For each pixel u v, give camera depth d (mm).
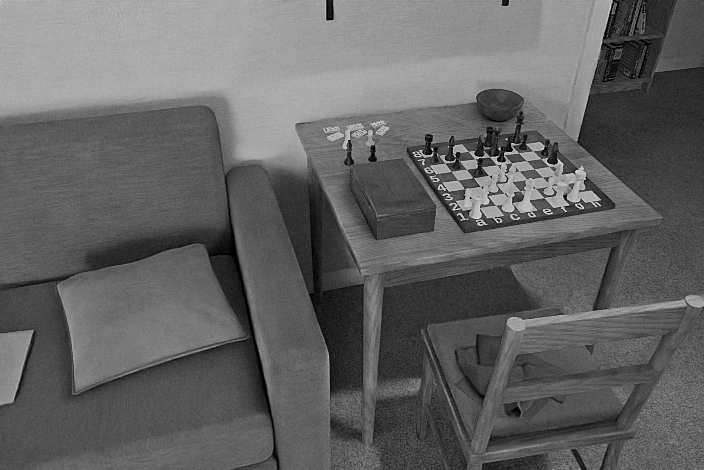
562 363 1602
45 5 1680
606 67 3854
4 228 1765
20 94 1791
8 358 1617
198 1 1775
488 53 2114
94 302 1615
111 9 1728
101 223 1836
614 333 1219
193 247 1856
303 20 1885
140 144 1731
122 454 1422
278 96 2001
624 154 3389
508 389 1289
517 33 2101
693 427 2025
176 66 1862
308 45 1932
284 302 1546
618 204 1700
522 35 2110
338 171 1816
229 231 1991
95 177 1750
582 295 2507
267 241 1736
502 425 1454
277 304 1540
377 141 1958
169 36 1808
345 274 2491
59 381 1571
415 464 1906
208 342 1605
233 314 1666
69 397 1533
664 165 3303
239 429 1479
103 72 1817
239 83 1943
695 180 3191
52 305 1782
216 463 1506
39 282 1893
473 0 1993
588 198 1692
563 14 2106
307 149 1916
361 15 1923
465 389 1532
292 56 1939
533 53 2161
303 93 2018
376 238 1560
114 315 1585
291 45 1918
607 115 3750
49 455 1408
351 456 1925
